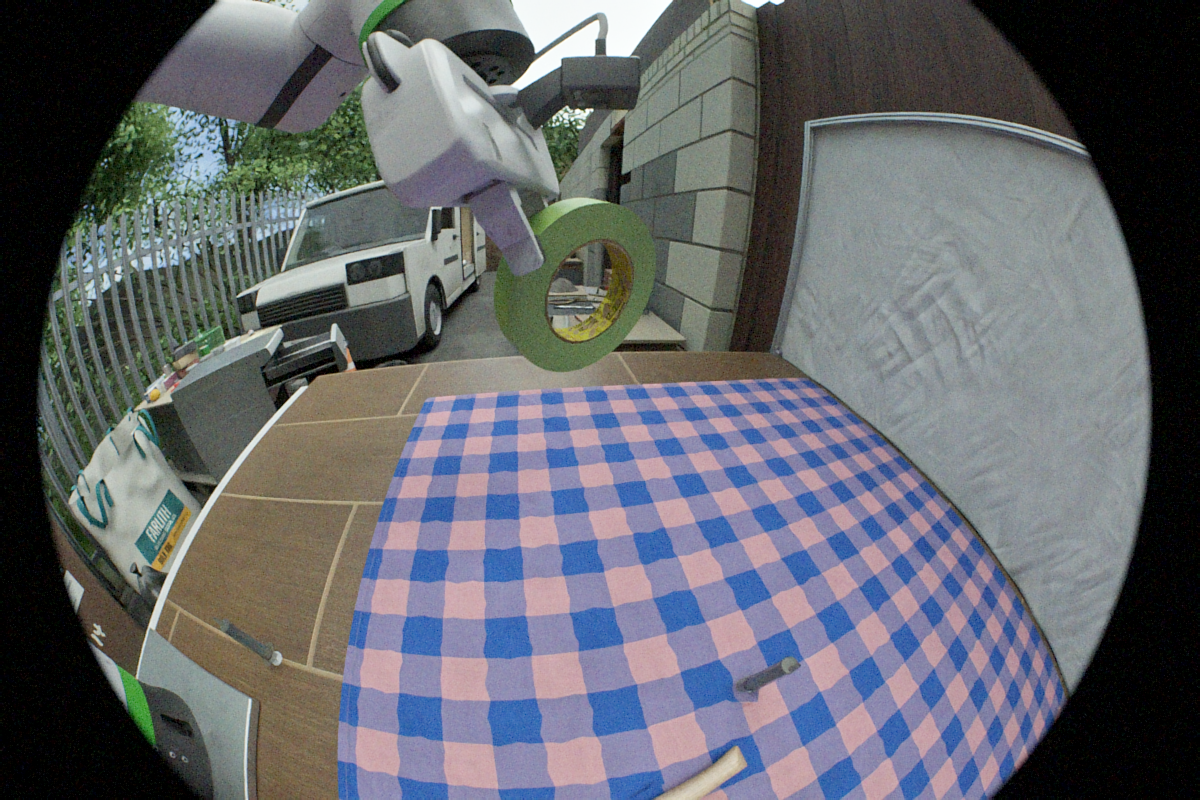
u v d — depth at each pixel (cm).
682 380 65.7
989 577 17.0
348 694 13.8
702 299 111.6
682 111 93.7
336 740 9.5
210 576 15.5
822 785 7.5
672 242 129.2
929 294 35.2
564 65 9.8
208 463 74.4
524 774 11.9
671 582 27.9
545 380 62.7
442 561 28.0
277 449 38.0
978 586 17.1
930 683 10.8
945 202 24.5
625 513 35.5
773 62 49.0
